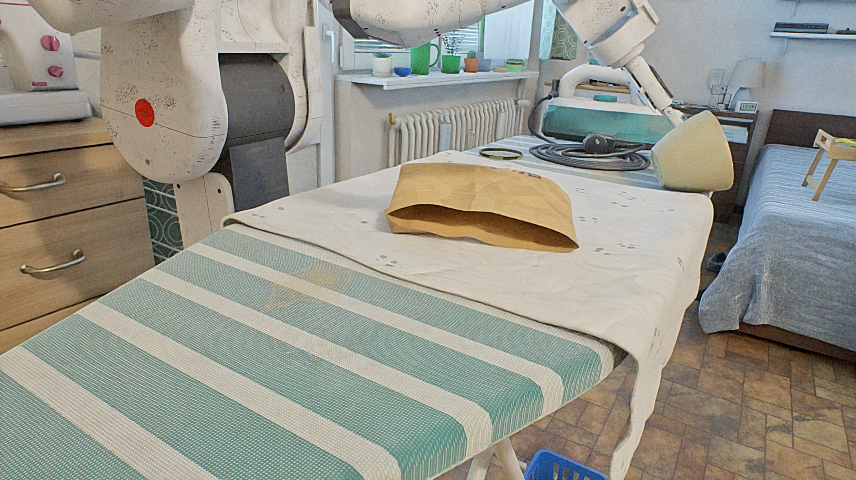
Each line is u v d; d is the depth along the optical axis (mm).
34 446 218
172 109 551
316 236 448
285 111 673
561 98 1019
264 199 679
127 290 348
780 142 3545
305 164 2442
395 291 367
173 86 541
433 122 2875
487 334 319
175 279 367
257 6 635
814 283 1920
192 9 515
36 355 276
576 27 733
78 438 223
